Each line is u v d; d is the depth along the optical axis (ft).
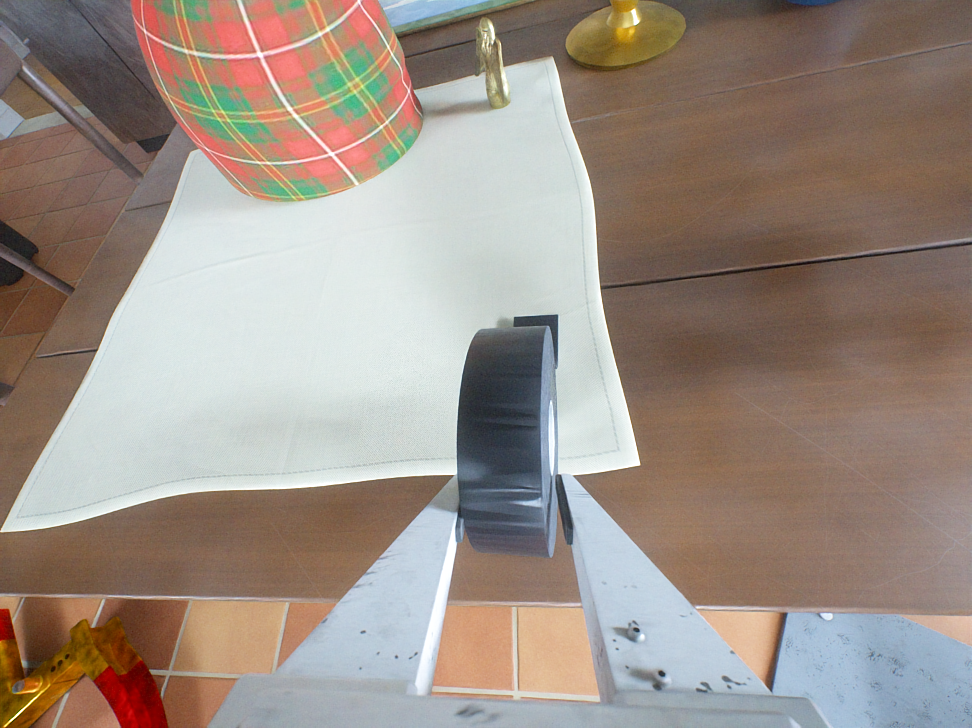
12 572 0.762
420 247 0.935
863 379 0.608
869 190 0.758
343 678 0.238
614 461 0.626
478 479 0.403
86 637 2.965
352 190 1.092
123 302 1.067
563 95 1.094
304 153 0.989
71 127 8.252
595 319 0.748
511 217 0.919
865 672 2.206
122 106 6.108
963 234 0.681
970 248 0.667
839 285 0.684
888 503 0.532
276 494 0.723
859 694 2.172
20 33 5.324
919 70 0.870
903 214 0.721
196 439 0.813
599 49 1.104
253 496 0.730
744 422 0.615
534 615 2.681
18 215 6.927
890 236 0.706
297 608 3.014
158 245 1.161
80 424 0.898
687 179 0.864
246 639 2.989
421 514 0.417
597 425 0.657
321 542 0.666
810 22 1.020
